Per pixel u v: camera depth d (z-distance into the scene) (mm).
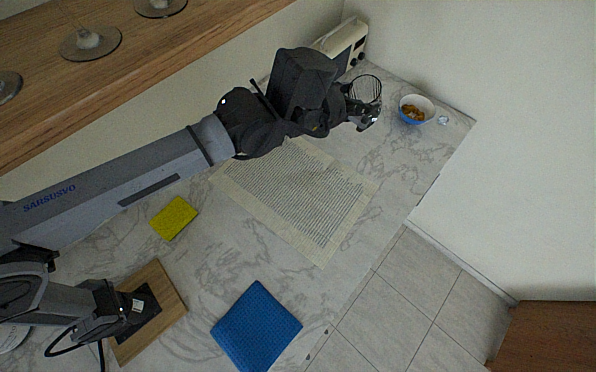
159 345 523
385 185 706
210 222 647
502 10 600
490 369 1231
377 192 696
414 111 809
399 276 1456
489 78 717
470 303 1397
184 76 570
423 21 735
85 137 488
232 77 685
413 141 780
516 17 592
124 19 321
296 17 730
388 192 696
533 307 1215
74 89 262
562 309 1081
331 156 748
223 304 560
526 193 881
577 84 598
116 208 237
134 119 542
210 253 611
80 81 268
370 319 1352
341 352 1280
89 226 232
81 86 265
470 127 810
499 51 658
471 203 1093
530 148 770
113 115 502
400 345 1299
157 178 241
